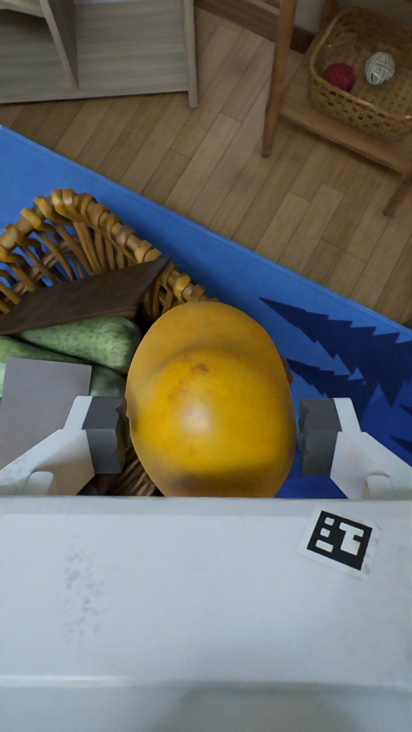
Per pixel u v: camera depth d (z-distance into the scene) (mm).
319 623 88
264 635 86
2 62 1468
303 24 1514
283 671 82
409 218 1479
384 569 96
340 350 595
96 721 79
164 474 138
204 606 91
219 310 179
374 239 1465
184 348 148
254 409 132
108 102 1554
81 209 455
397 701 81
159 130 1536
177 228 626
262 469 137
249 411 131
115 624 88
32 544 101
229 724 78
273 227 1472
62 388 436
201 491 136
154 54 1477
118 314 496
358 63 1366
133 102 1555
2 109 1547
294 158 1518
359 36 1345
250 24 1611
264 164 1514
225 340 156
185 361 133
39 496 112
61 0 1335
